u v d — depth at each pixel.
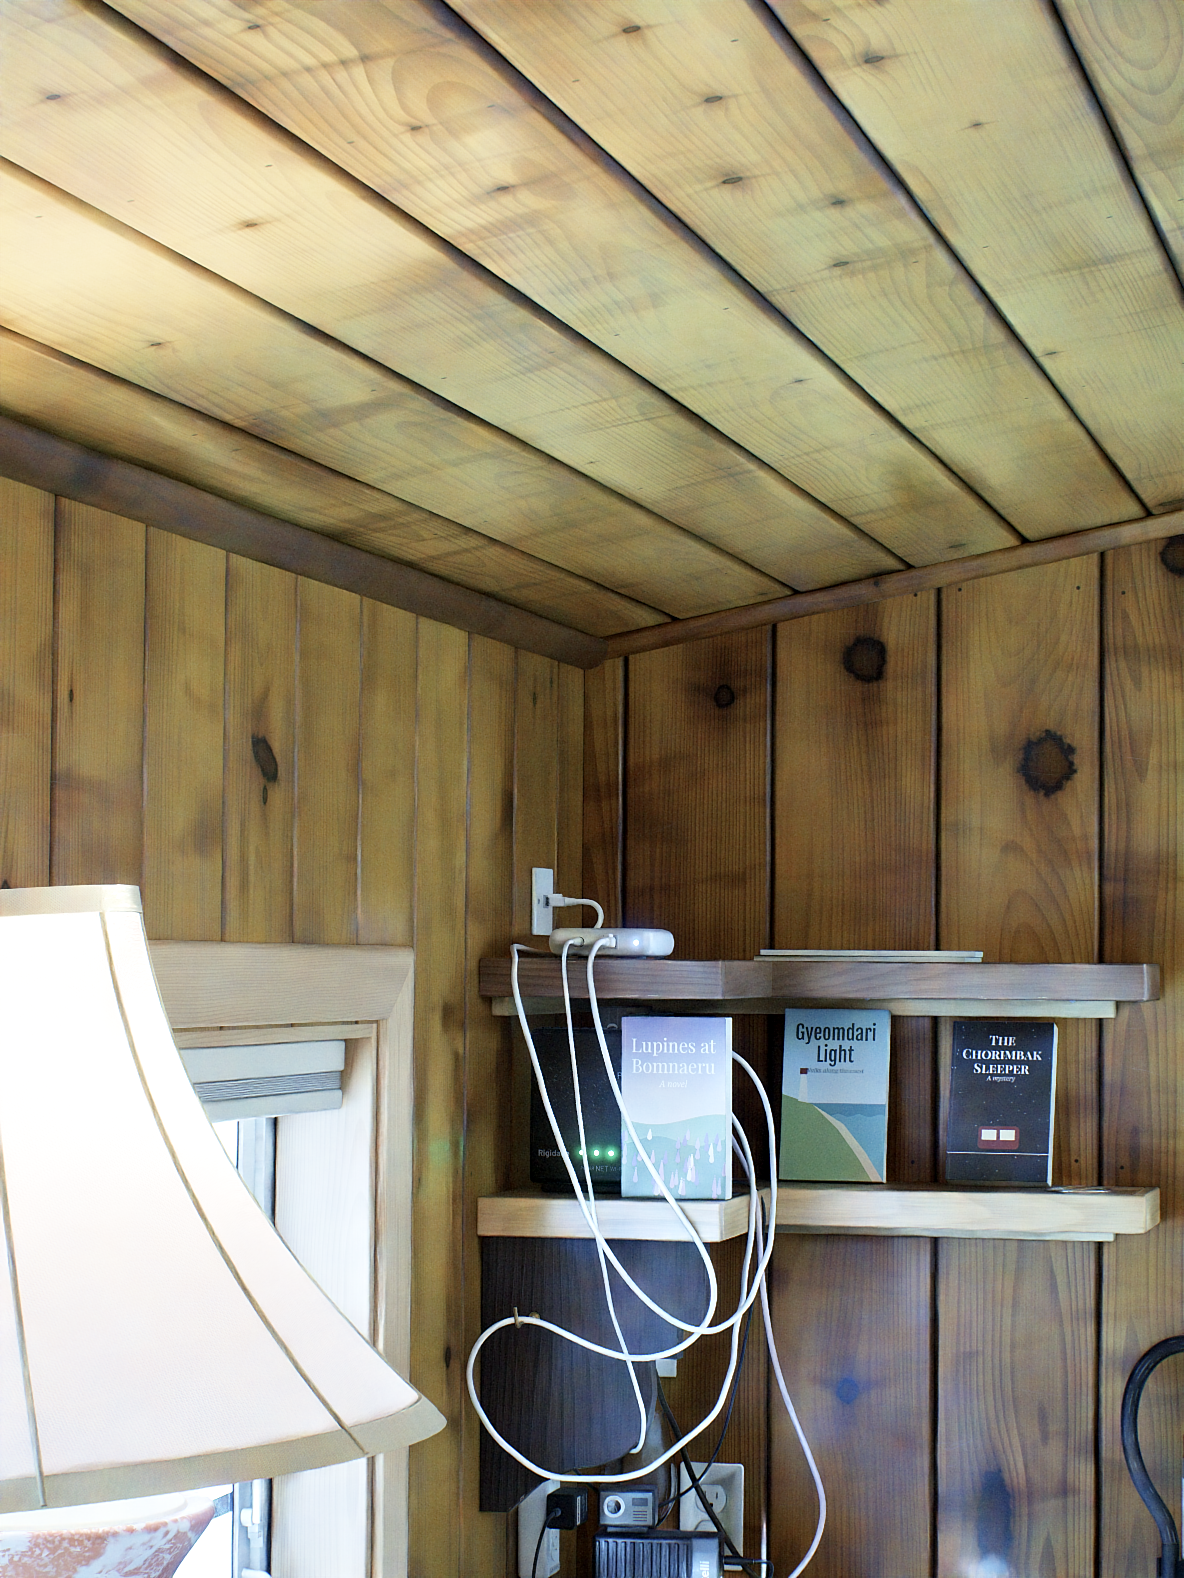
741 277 2.471
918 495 3.490
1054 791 3.946
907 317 2.671
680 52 1.906
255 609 2.993
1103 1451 3.902
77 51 1.721
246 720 2.971
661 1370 4.012
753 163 2.157
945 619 3.982
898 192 2.300
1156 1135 3.904
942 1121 3.959
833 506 3.461
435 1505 3.496
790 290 2.510
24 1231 1.950
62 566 2.590
